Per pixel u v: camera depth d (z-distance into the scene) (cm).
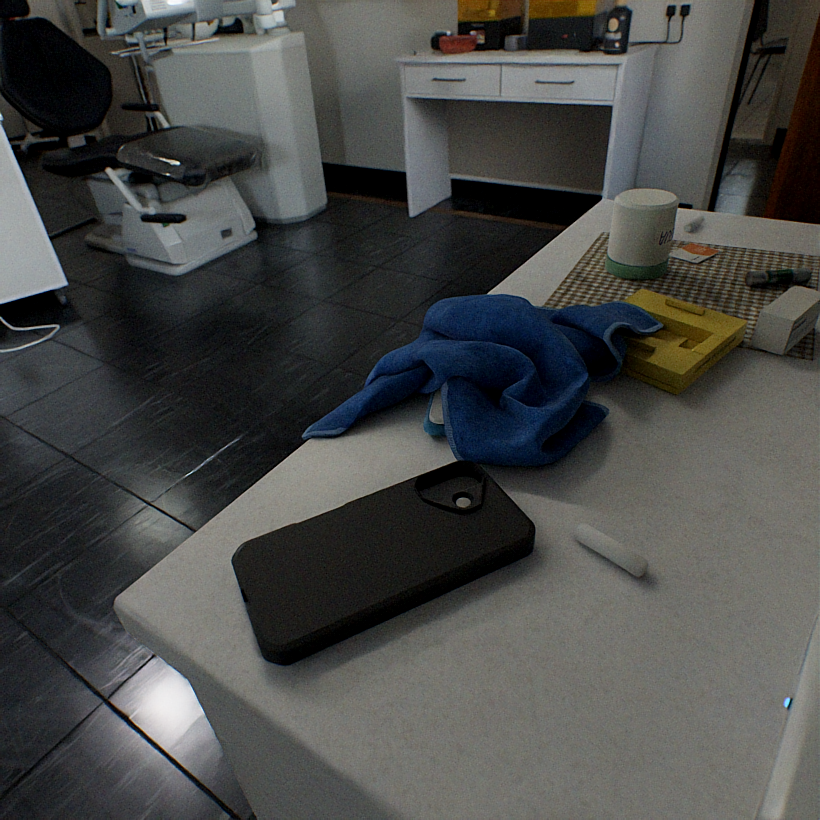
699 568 30.6
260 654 28.3
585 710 25.2
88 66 322.9
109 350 239.6
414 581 29.6
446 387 39.2
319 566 30.8
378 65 357.2
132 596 31.5
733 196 338.2
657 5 266.8
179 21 224.7
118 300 278.3
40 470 181.2
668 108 284.6
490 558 30.6
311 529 32.9
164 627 29.8
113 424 198.1
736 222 68.4
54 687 123.7
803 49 383.3
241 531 34.7
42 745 114.2
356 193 390.3
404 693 26.3
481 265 283.4
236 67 305.8
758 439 38.2
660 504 34.3
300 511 35.7
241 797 104.6
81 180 315.3
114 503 167.2
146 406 205.4
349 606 28.7
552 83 261.8
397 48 345.1
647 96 283.2
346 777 23.9
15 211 249.7
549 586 30.3
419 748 24.4
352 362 219.9
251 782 41.0
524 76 270.5
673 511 33.8
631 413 41.2
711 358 44.0
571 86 261.7
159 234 288.9
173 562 33.2
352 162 404.0
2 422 203.3
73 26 500.4
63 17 497.6
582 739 24.3
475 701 25.8
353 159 402.3
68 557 152.2
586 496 35.2
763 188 345.8
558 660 27.1
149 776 108.4
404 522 32.8
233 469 175.7
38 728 116.9
